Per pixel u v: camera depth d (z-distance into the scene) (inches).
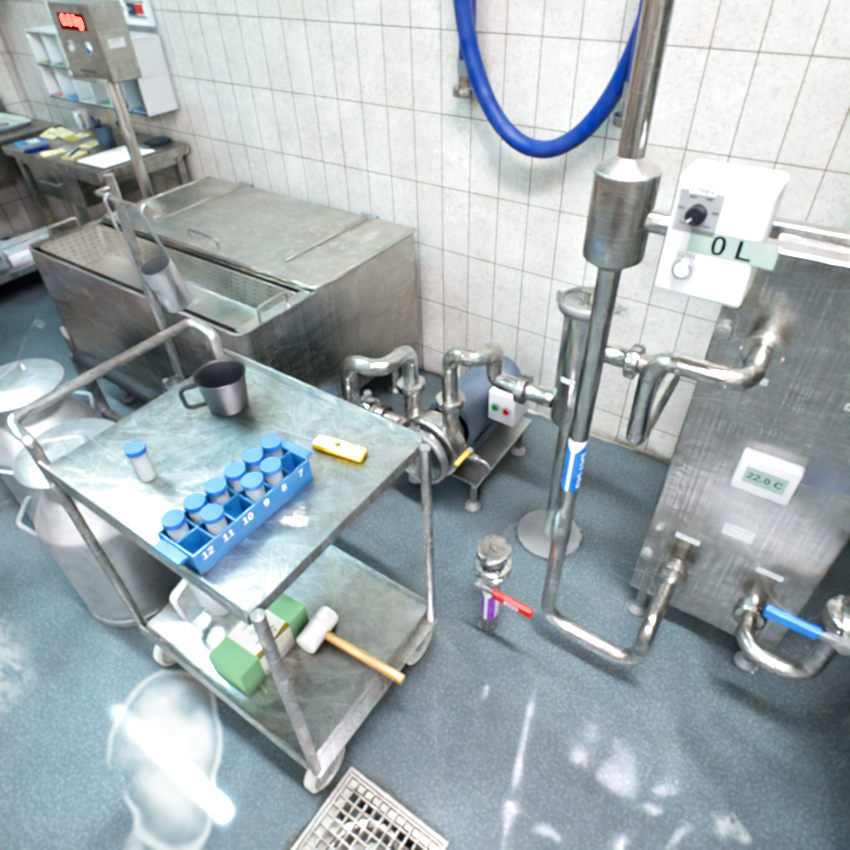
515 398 69.96
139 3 102.10
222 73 101.28
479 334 100.62
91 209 152.08
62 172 113.48
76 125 135.05
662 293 78.51
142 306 78.01
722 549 59.98
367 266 83.30
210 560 40.54
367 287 84.99
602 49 66.90
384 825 58.97
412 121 85.63
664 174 70.39
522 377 69.60
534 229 84.02
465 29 69.18
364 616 65.24
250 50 95.19
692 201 33.49
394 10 78.11
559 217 80.89
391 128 88.26
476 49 70.41
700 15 60.24
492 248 89.74
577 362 61.97
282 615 61.23
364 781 60.02
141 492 46.57
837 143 59.62
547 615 65.91
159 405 54.89
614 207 35.79
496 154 81.08
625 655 62.22
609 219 36.34
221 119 107.50
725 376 42.38
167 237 89.61
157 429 52.30
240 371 53.99
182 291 59.74
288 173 105.38
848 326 42.44
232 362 53.93
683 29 61.67
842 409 45.82
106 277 82.08
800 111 59.90
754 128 62.88
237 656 57.94
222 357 60.76
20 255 132.70
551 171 78.00
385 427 51.71
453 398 71.95
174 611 66.31
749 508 55.51
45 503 63.92
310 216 94.99
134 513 44.93
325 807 58.29
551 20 68.22
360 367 69.13
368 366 68.77
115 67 91.55
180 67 106.18
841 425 46.53
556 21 67.99
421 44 78.57
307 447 50.02
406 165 90.34
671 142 68.10
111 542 64.83
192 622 65.22
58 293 91.68
